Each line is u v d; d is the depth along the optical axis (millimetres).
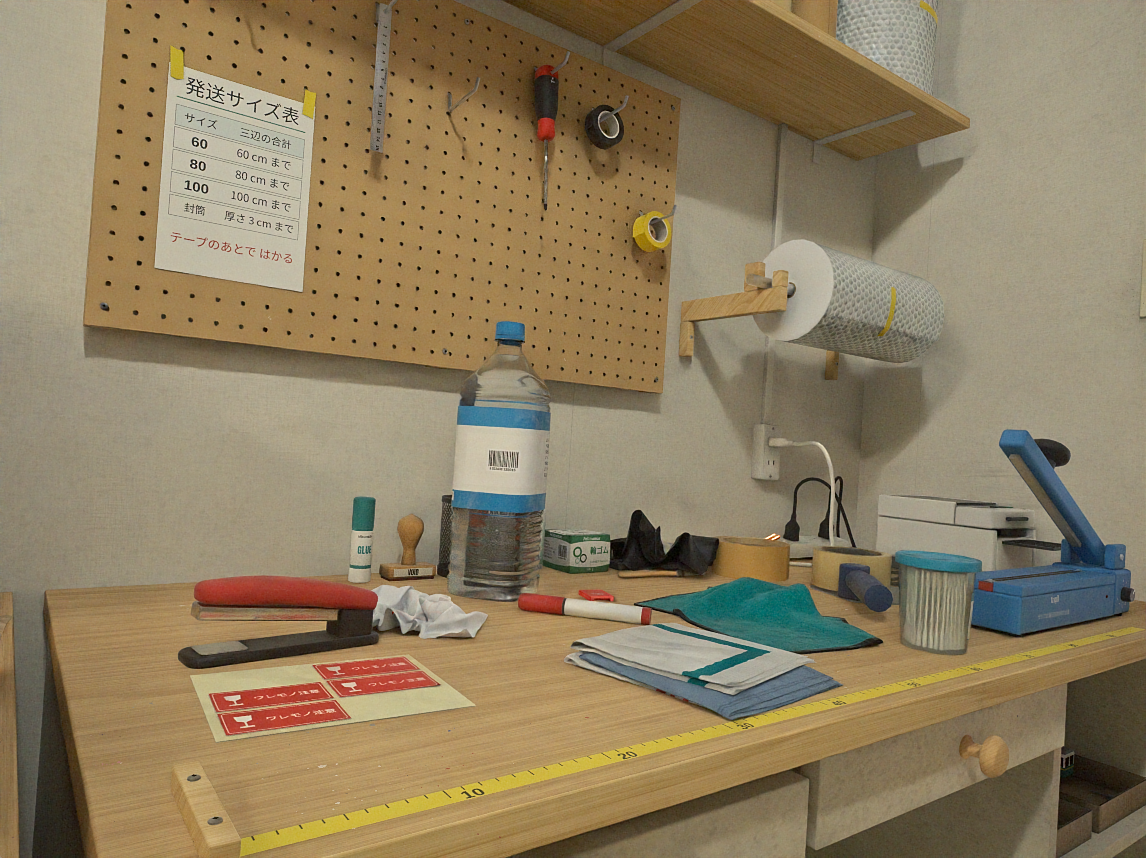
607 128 1119
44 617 726
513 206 1029
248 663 564
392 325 933
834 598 975
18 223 737
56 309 756
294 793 370
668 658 601
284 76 852
